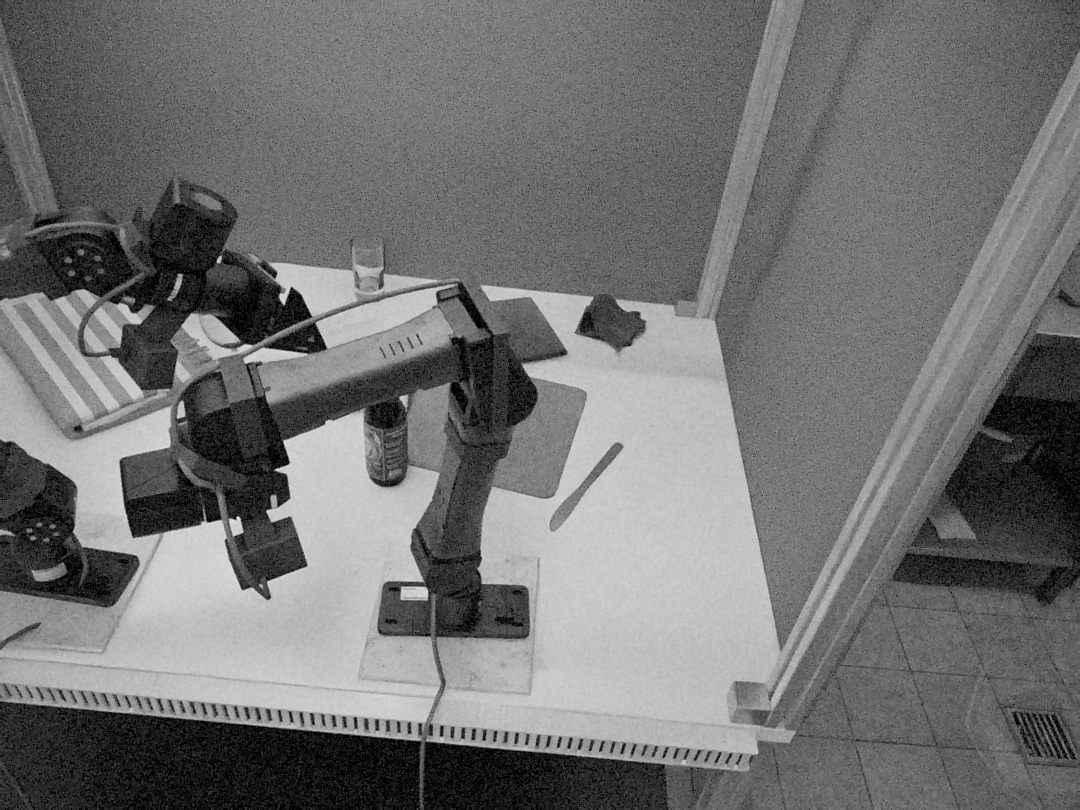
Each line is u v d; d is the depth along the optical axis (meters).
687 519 1.229
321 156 1.503
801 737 1.956
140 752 1.551
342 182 1.533
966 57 0.748
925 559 2.420
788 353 1.166
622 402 1.421
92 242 0.766
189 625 1.017
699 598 1.121
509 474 1.260
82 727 1.576
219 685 0.965
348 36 1.366
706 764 0.989
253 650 0.999
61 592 1.013
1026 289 0.595
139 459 0.739
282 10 1.345
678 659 1.046
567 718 0.974
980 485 2.394
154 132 1.489
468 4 1.326
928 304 0.771
